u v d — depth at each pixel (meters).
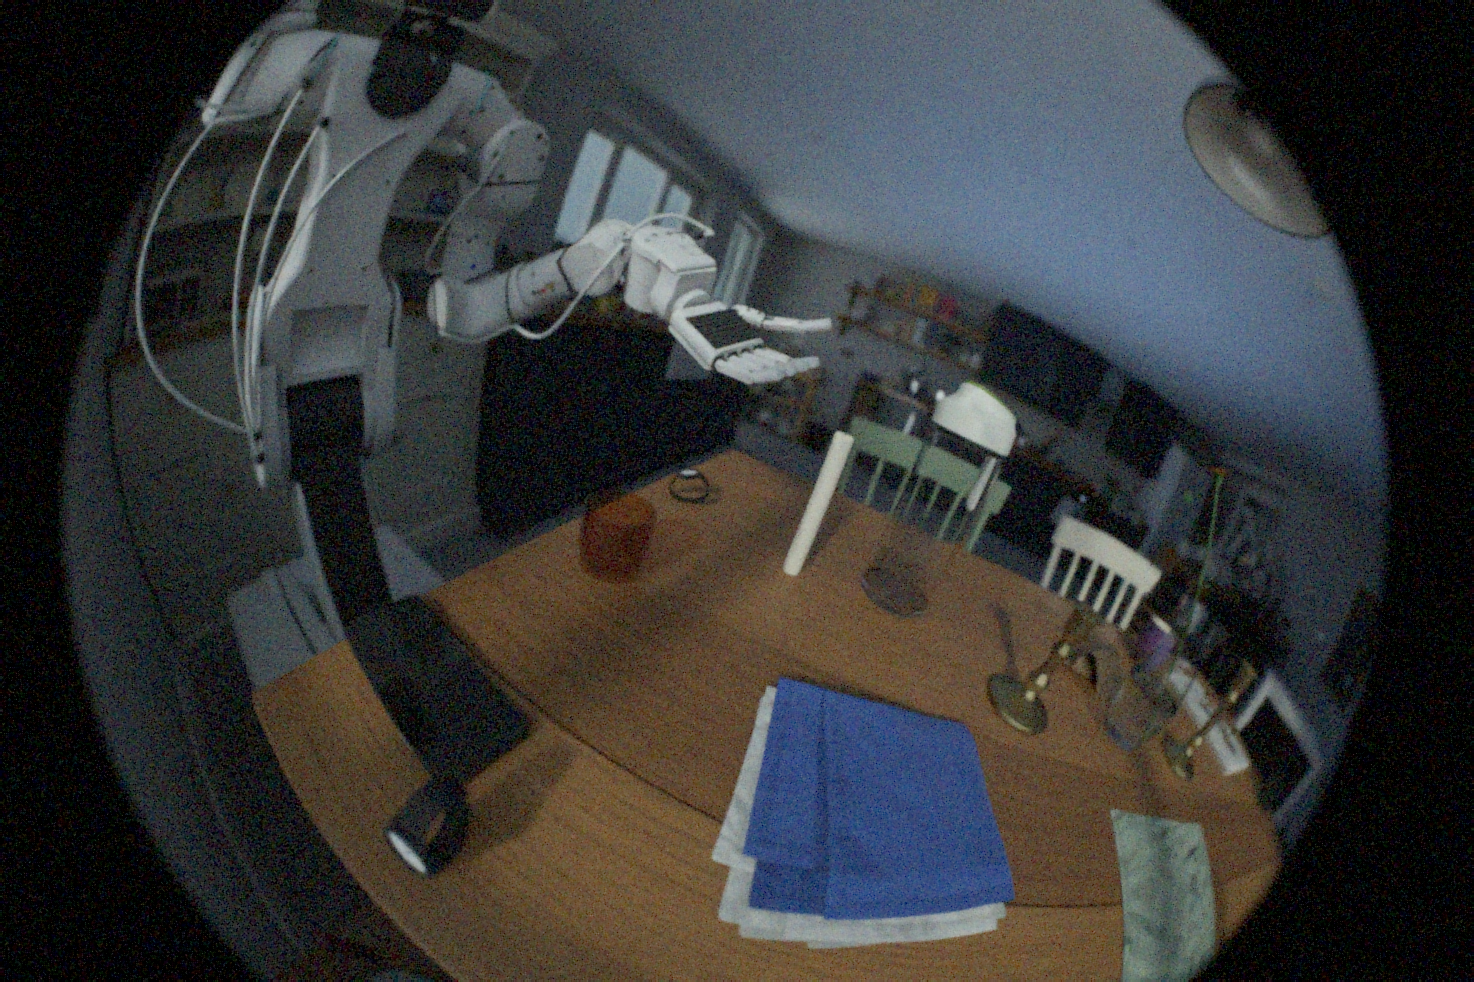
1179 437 2.873
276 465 0.285
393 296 0.390
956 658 0.398
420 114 0.224
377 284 0.331
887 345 4.199
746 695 0.292
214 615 0.487
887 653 0.381
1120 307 1.799
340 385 0.360
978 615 0.501
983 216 1.856
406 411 1.067
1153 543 2.855
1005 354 3.442
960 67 0.703
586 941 0.109
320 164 0.167
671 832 0.180
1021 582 0.665
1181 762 0.226
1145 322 1.699
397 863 0.102
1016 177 1.249
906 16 0.548
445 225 0.393
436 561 1.287
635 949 0.112
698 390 2.732
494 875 0.123
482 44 0.649
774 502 0.659
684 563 0.432
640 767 0.214
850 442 0.407
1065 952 0.082
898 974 0.105
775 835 0.185
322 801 0.103
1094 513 3.152
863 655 0.370
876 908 0.143
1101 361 2.956
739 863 0.167
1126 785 0.225
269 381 0.244
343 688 0.169
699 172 2.415
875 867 0.166
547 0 0.611
